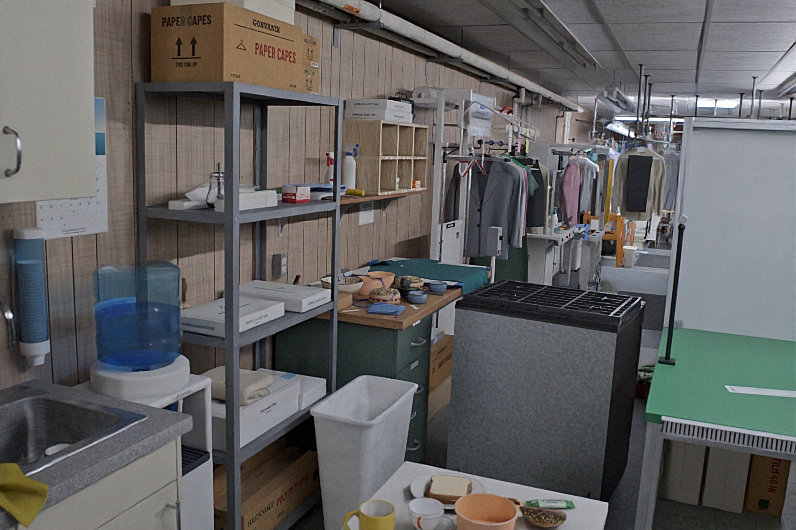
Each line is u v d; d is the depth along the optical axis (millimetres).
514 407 3232
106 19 2216
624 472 3658
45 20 1662
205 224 2808
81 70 1783
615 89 6510
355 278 3509
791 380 2436
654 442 2116
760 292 3005
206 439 2265
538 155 7809
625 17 4141
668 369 2524
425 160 4385
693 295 3118
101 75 2224
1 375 1987
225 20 2211
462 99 4375
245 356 3171
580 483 3120
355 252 4147
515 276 5936
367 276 3629
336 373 3232
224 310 2556
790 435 1940
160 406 2026
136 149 2407
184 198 2672
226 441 2423
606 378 3001
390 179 3973
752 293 3018
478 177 5323
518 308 3208
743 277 3024
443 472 1933
